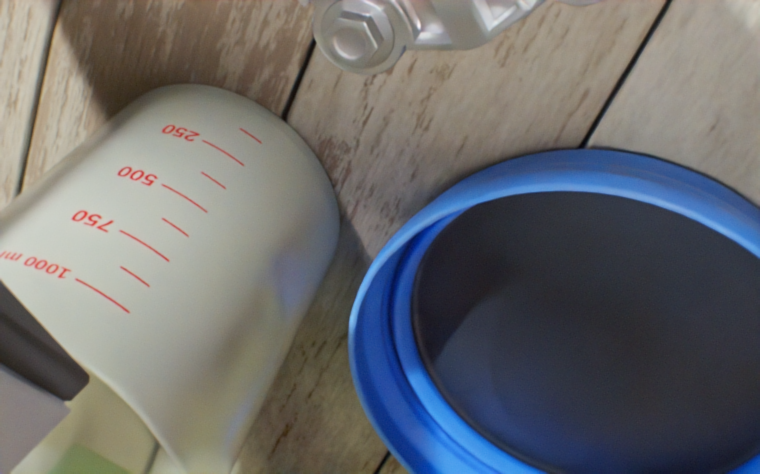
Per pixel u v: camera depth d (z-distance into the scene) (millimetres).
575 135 386
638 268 402
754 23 341
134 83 436
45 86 452
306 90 412
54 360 56
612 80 369
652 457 453
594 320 420
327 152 424
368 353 446
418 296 447
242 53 411
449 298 441
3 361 52
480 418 473
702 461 446
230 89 422
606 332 421
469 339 448
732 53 350
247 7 400
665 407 434
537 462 477
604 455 461
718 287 396
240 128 404
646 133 376
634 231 395
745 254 386
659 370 424
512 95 385
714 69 355
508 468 473
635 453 455
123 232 345
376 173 422
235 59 414
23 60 447
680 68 359
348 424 506
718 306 400
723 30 346
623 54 363
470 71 385
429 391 465
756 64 349
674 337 413
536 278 419
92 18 424
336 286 461
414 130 406
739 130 364
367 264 449
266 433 528
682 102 365
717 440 437
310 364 492
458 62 385
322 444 519
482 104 391
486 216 414
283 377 502
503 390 458
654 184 354
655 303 408
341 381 491
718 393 423
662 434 443
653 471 458
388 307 445
